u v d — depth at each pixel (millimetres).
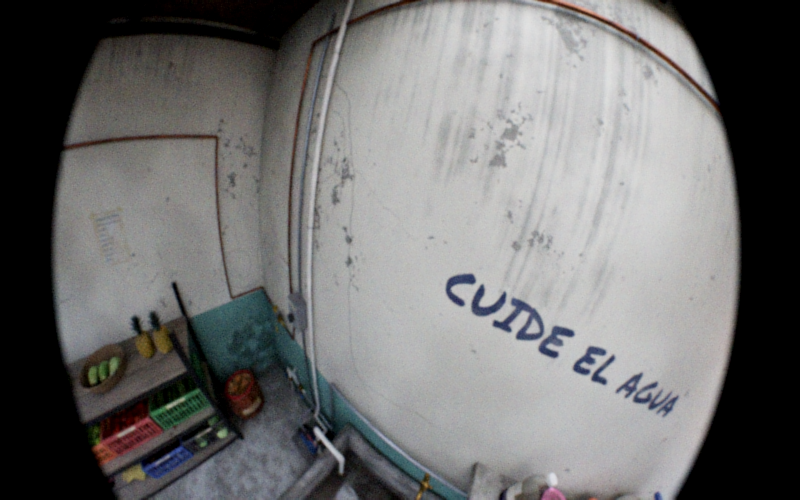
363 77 429
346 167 524
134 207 299
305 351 1004
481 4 217
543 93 215
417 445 596
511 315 333
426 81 340
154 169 372
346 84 468
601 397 199
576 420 239
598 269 211
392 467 716
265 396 1346
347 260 592
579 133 193
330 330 756
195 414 534
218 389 1005
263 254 1206
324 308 745
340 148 526
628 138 127
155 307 484
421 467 560
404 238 454
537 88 219
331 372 862
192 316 765
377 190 474
